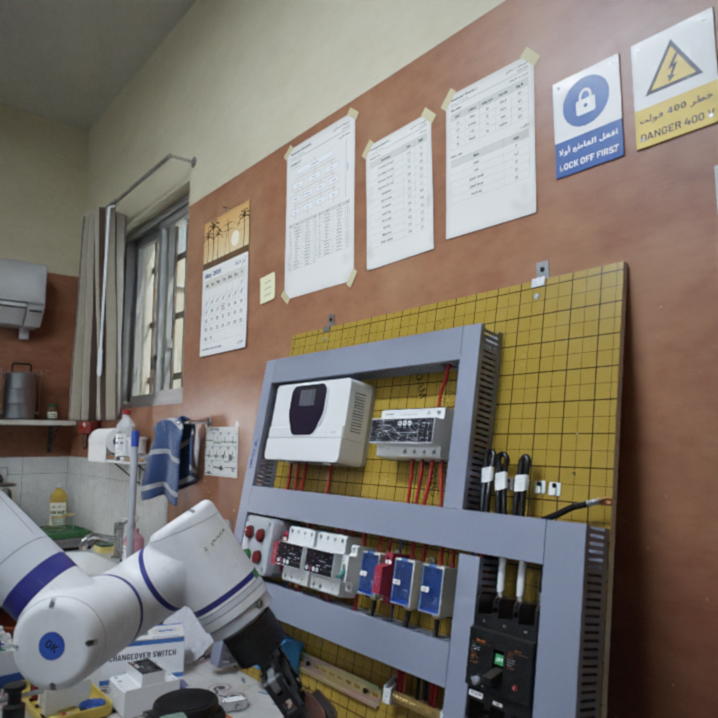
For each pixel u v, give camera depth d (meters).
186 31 2.417
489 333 1.076
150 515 2.297
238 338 1.888
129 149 2.825
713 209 0.874
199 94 2.273
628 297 0.959
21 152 3.140
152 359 2.528
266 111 1.880
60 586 0.739
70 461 3.122
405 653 0.996
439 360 1.116
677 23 0.935
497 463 0.996
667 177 0.928
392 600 1.055
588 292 0.989
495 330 1.116
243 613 0.842
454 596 0.998
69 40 2.604
